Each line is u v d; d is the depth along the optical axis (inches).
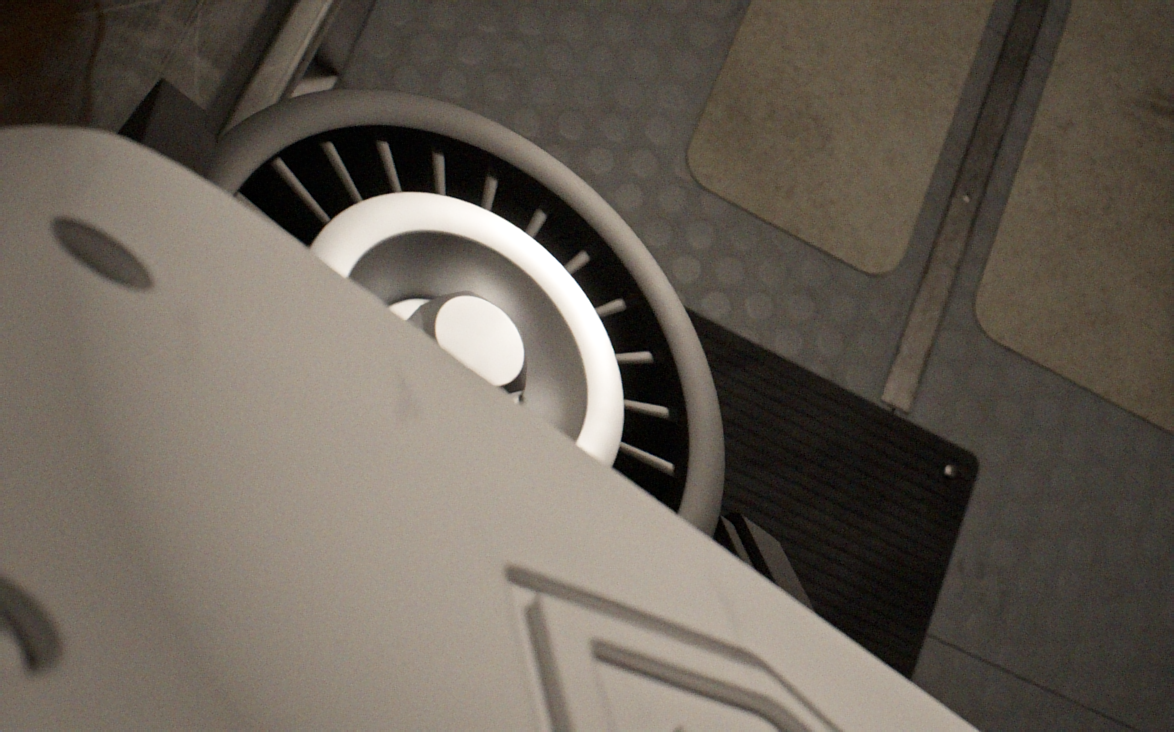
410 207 7.38
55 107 21.03
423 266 7.41
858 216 64.85
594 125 62.02
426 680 2.90
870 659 5.06
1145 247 69.34
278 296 3.98
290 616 2.78
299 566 2.95
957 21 69.29
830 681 4.54
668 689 3.77
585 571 3.89
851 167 65.39
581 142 61.63
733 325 61.66
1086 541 64.30
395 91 7.70
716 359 60.89
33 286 3.17
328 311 4.14
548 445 4.52
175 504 2.84
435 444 3.90
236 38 22.24
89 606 2.42
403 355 4.28
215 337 3.54
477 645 3.16
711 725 3.77
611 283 8.09
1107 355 67.08
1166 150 71.24
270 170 7.17
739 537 7.71
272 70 21.80
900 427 62.76
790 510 60.13
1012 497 63.71
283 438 3.35
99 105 21.26
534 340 7.58
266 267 4.09
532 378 7.54
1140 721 62.81
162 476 2.89
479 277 7.55
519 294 7.59
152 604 2.53
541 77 61.81
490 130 7.93
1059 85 70.21
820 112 65.62
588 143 61.72
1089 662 62.78
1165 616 64.57
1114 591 64.08
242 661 2.57
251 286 3.92
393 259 7.29
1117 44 71.99
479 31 61.45
